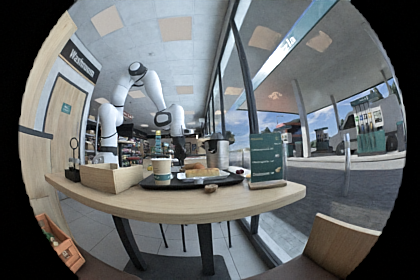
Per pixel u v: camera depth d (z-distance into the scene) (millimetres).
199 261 568
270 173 332
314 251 166
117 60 1791
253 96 922
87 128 3998
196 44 1912
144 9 858
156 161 373
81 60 964
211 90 3229
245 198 259
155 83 638
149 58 2082
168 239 831
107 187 234
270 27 1422
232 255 634
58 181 141
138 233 817
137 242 672
